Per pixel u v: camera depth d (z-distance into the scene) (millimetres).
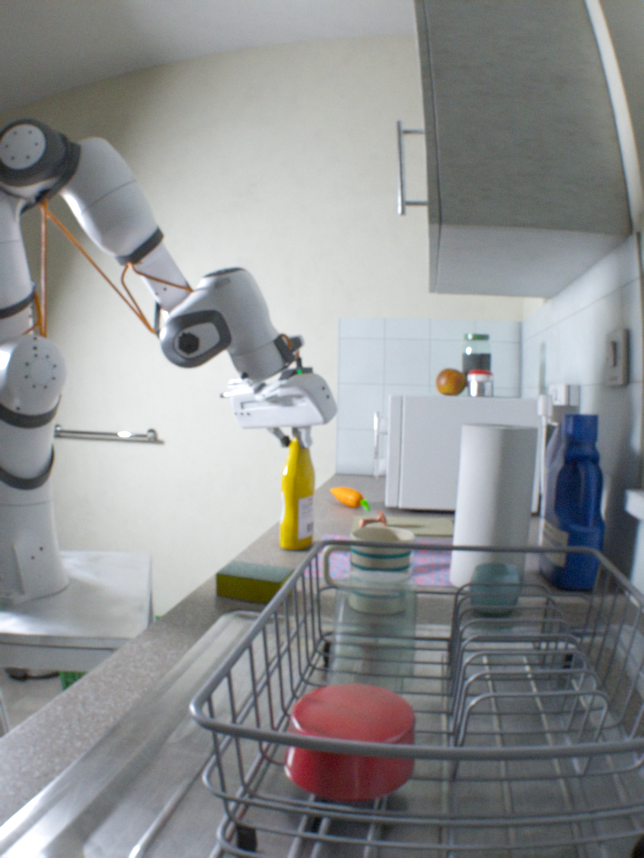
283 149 1846
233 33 1745
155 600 2035
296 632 439
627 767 273
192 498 1976
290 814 295
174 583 2011
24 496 726
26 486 722
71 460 2089
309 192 1833
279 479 1901
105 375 2036
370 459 1823
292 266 1858
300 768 297
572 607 635
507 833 257
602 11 606
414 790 318
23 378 657
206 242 1923
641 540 637
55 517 2123
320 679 494
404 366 1785
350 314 1823
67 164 674
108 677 460
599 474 730
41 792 274
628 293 711
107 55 1814
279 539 1006
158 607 2033
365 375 1814
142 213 757
